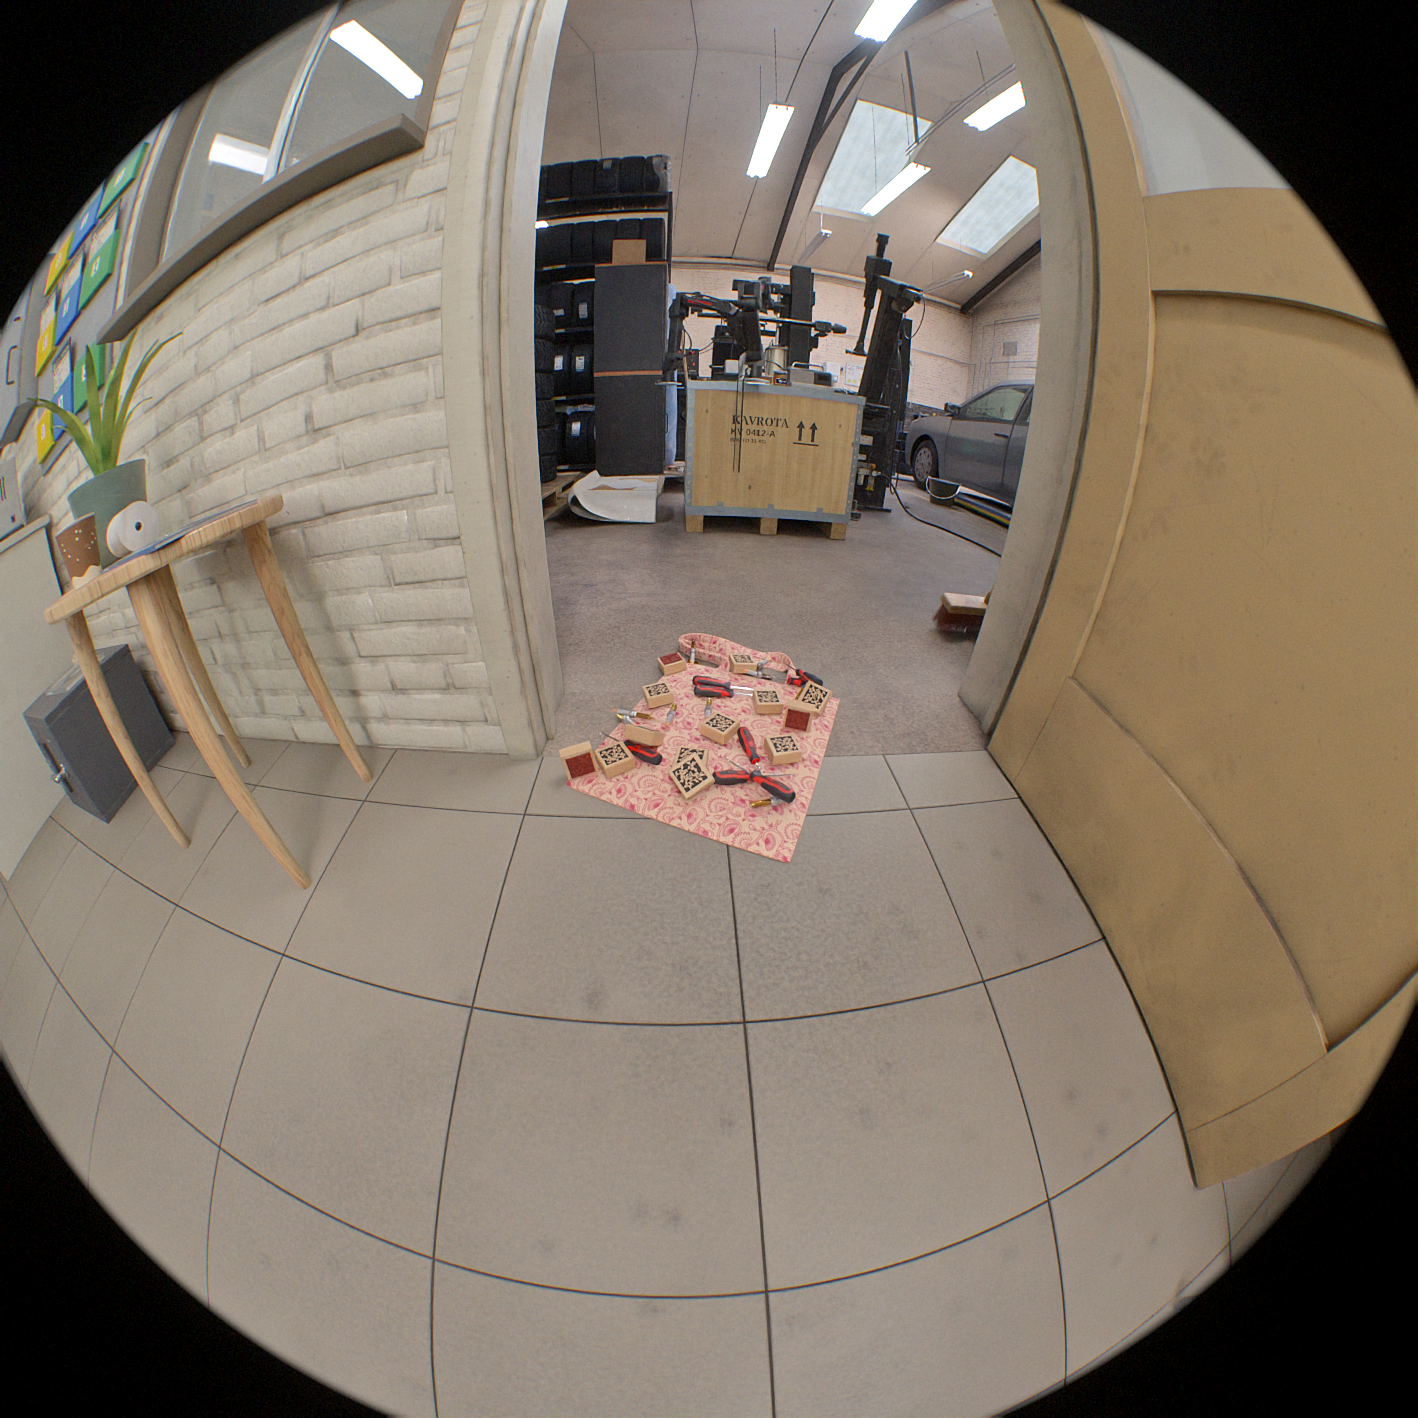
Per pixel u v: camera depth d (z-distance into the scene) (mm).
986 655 849
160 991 251
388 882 518
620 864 587
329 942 422
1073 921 467
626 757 711
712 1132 309
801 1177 264
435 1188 217
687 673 982
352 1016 352
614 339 2447
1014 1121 268
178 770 612
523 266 445
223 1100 190
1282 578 195
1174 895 325
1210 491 275
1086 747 525
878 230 4659
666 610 1288
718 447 1859
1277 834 197
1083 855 506
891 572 1714
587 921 511
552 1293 146
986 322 6014
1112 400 384
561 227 2740
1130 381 339
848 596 1445
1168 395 292
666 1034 398
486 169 261
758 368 1563
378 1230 153
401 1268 124
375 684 669
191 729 317
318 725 717
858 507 2936
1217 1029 187
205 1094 180
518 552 607
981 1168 234
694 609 1299
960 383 7249
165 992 255
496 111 205
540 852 594
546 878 559
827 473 1927
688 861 595
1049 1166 207
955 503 3947
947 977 435
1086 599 519
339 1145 219
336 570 554
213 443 397
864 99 1967
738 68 1741
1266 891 194
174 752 653
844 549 1957
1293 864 165
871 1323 109
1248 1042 133
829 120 2259
